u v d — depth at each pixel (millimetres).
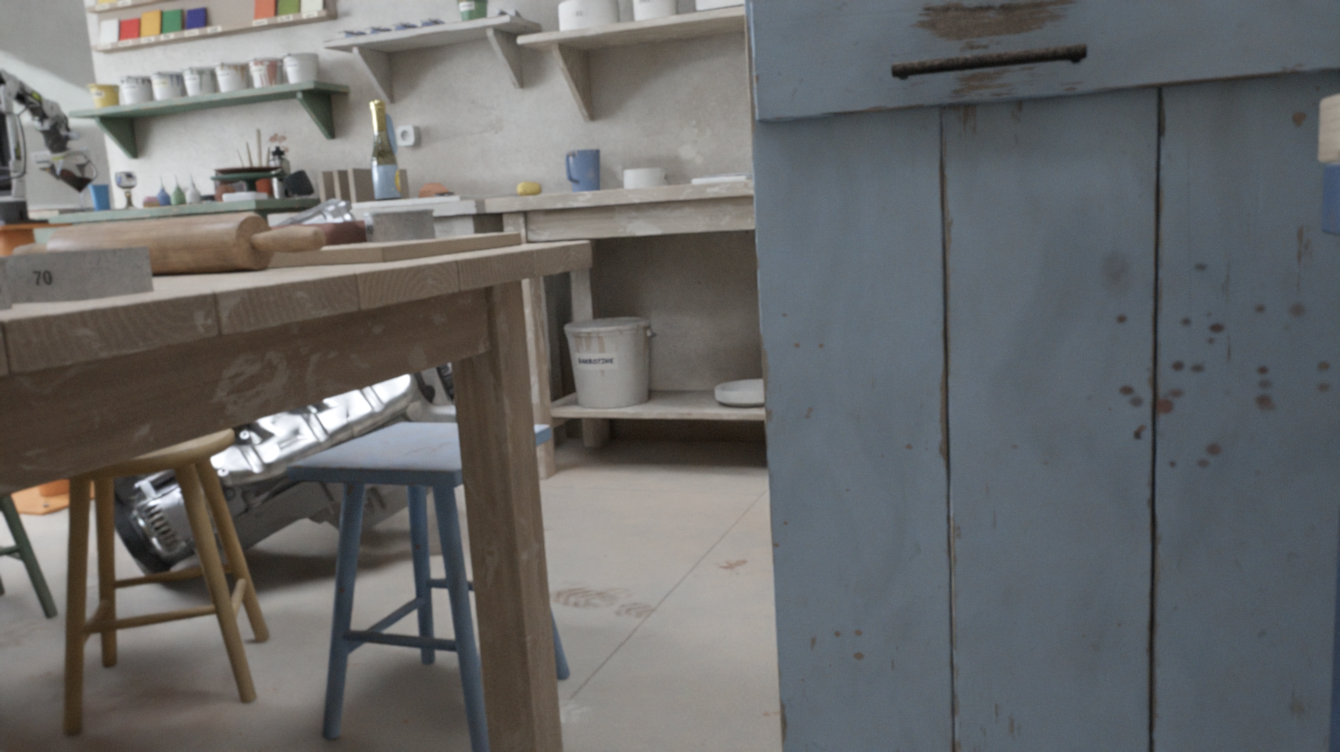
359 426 2268
